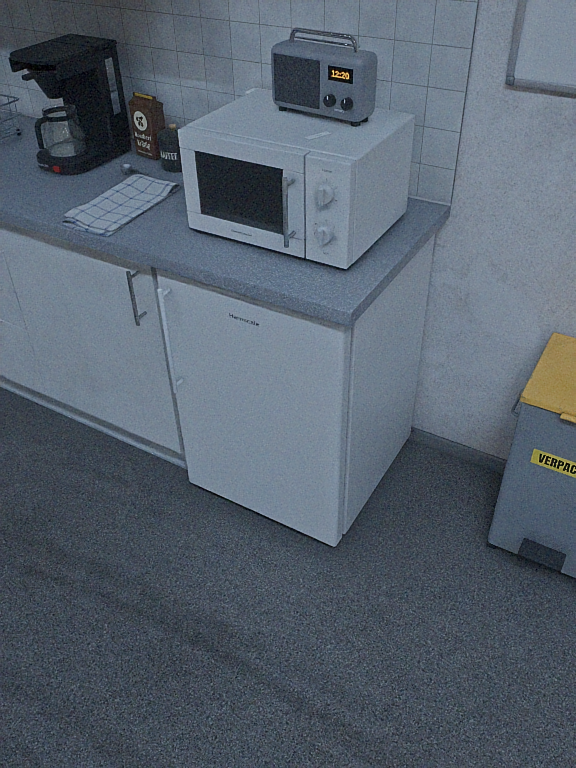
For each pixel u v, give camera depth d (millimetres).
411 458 2439
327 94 1628
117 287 1952
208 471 2216
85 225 1855
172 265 1727
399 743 1692
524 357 2085
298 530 2142
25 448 2517
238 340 1798
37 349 2362
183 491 2341
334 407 1753
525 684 1800
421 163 1902
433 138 1846
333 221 1578
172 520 2245
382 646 1891
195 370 1960
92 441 2538
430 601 1996
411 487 2334
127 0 2092
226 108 1769
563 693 1780
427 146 1866
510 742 1689
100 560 2129
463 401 2297
